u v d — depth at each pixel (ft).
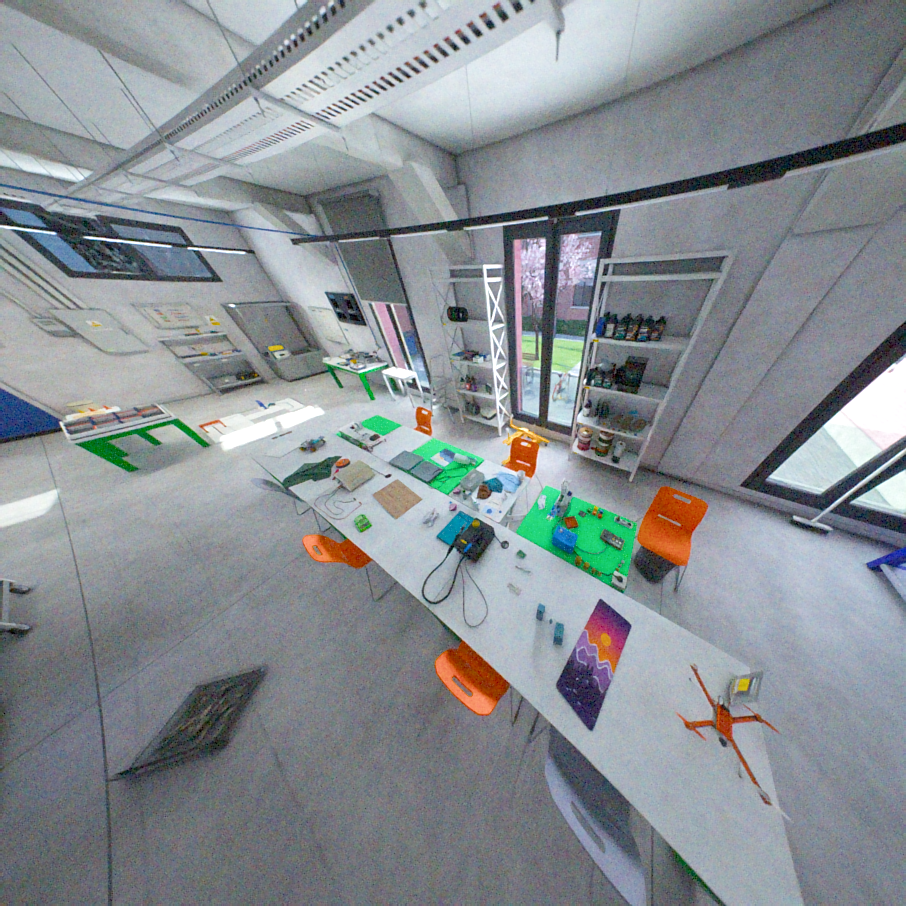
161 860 4.537
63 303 15.165
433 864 4.249
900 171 4.659
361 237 7.062
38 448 14.110
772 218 5.974
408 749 5.083
